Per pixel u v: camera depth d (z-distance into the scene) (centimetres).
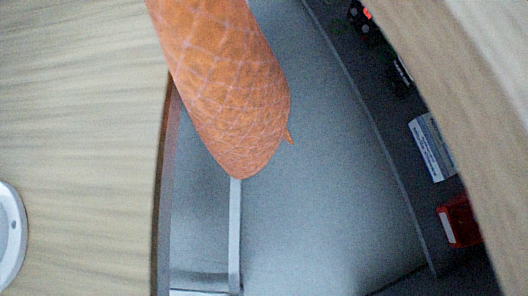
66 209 20.7
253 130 29.5
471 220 69.5
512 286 7.8
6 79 25.2
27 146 22.5
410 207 72.8
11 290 18.5
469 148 8.9
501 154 7.3
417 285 69.4
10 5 29.0
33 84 24.7
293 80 107.3
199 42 16.1
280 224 91.8
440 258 67.3
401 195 93.2
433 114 10.5
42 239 19.9
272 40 113.3
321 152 98.7
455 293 53.1
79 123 23.0
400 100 81.7
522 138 6.3
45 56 25.8
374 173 95.9
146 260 19.5
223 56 18.0
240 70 20.2
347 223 91.2
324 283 85.6
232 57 18.5
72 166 21.8
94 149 22.2
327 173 96.4
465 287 53.1
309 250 89.0
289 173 96.8
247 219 92.6
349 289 84.6
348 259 87.6
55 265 19.2
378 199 93.2
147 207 20.7
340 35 89.3
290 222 91.9
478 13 7.1
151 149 22.1
